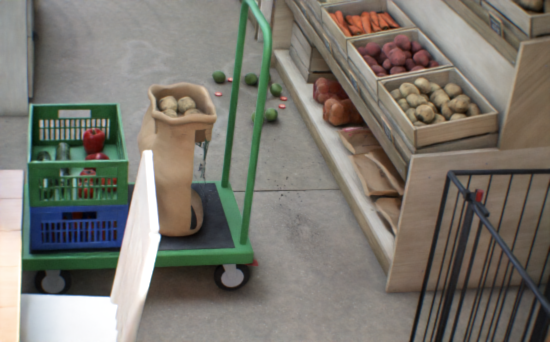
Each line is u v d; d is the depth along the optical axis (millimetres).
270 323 3027
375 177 3723
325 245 3474
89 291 3076
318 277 3286
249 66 4938
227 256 3022
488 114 2991
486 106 3067
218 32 5348
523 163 3083
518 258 3295
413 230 3125
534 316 3197
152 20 5423
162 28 5320
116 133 3179
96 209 2866
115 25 5295
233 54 5068
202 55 5011
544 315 2423
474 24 3222
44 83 4500
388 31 3656
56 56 4813
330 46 3790
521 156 3066
